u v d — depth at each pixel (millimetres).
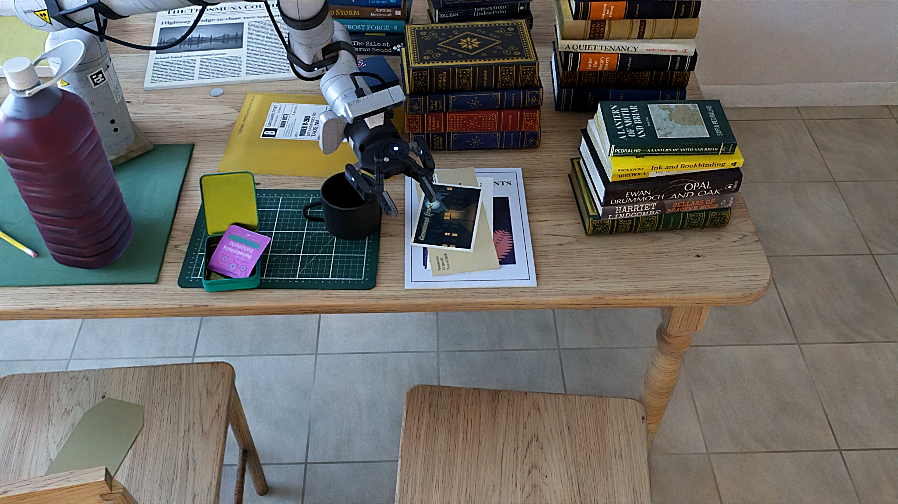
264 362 2120
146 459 1425
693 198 1333
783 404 2045
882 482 1905
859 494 1885
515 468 1418
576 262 1331
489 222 1383
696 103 1331
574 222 1392
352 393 2059
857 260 2373
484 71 1399
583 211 1390
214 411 1490
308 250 1341
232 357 2130
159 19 1793
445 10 1651
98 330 2186
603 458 1432
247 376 2091
